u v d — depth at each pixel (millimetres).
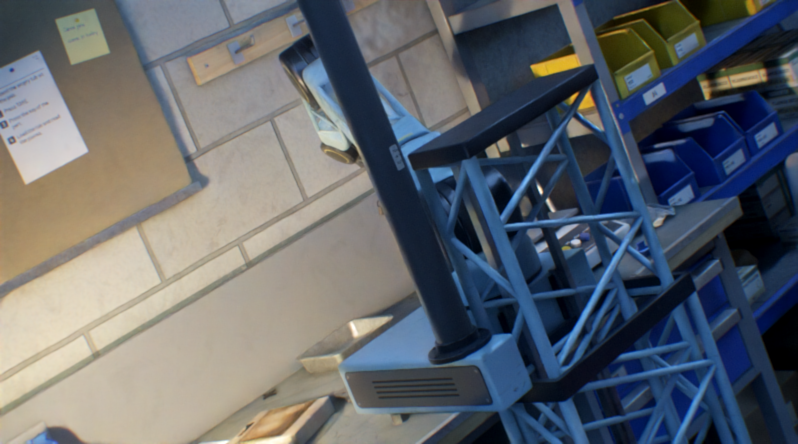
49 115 2701
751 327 2974
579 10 3094
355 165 3192
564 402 1850
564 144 2073
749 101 3614
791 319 3737
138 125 2825
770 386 2993
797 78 3668
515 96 1985
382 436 2412
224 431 2800
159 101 2881
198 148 2929
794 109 3700
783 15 3598
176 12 2931
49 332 2671
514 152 2016
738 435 2095
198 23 2963
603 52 3366
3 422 2572
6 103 2647
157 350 2792
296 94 3107
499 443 2854
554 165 3594
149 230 2833
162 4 2911
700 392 2041
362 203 3167
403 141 2148
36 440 2555
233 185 2974
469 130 1867
